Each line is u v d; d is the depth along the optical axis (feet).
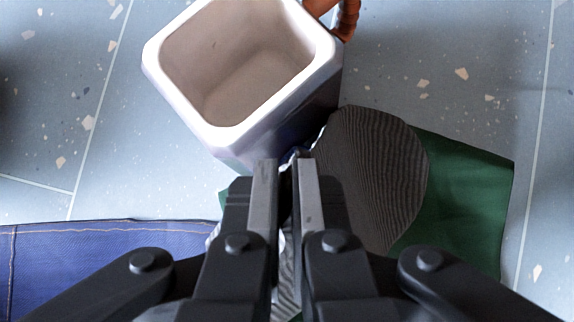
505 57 1.027
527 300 0.252
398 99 1.034
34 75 1.130
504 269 0.952
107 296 0.261
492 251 0.952
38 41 1.145
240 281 0.273
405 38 1.056
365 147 0.935
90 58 1.122
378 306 0.231
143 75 1.100
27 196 1.078
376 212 0.874
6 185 1.088
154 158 1.063
